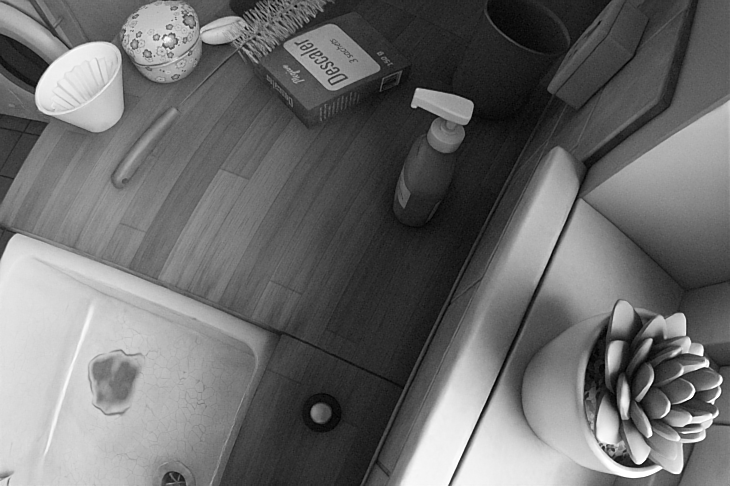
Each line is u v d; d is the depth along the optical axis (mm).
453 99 222
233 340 449
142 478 592
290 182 344
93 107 215
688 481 215
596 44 175
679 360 134
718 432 204
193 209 324
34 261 323
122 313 526
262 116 316
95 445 557
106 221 298
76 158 265
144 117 277
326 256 373
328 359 397
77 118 216
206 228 333
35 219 268
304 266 370
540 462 228
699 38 113
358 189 364
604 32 163
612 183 179
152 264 326
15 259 300
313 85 293
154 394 572
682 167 141
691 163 136
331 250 373
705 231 174
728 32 90
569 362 158
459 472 217
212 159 315
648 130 145
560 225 203
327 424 394
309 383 397
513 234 199
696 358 130
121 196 296
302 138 334
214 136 308
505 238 208
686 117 115
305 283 374
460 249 406
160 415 582
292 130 329
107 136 270
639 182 168
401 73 319
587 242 209
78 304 473
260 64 273
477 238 405
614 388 151
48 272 364
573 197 202
